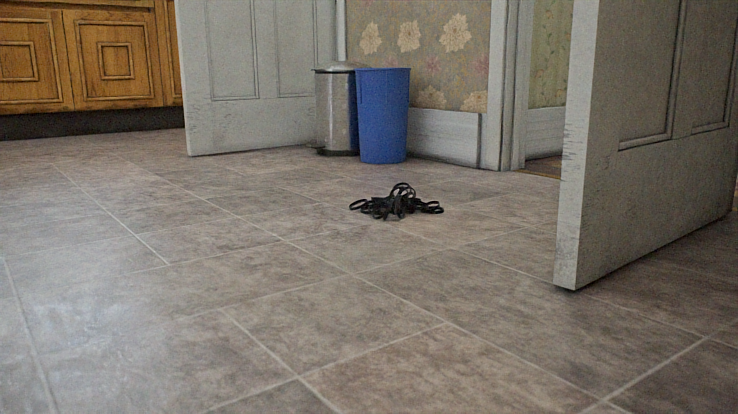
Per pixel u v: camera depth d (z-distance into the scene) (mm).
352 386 684
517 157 2040
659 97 1057
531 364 731
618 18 881
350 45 2647
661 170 1094
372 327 837
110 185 1848
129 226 1375
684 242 1216
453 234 1287
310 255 1155
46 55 2977
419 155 2337
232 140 2489
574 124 896
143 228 1357
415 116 2321
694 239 1235
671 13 1028
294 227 1354
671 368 718
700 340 789
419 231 1312
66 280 1032
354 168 2110
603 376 701
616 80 912
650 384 683
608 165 946
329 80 2321
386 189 1753
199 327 842
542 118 2255
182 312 894
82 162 2295
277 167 2144
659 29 1008
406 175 1969
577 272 941
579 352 760
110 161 2313
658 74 1037
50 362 746
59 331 833
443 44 2160
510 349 769
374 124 2156
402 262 1109
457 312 885
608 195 965
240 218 1437
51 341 803
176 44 3353
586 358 744
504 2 1885
